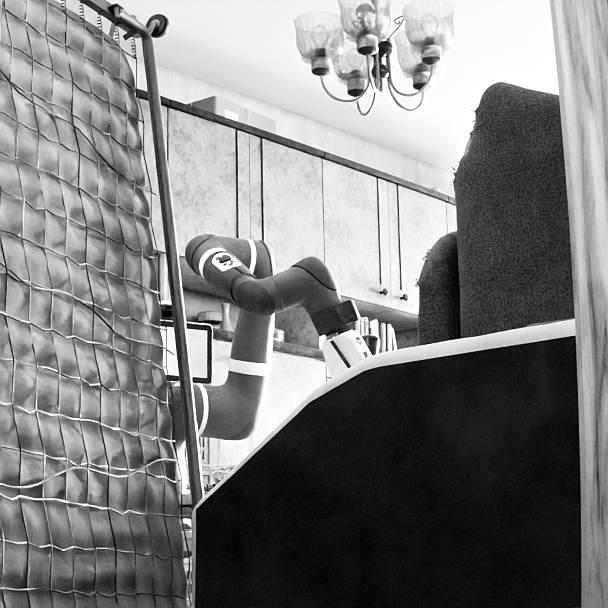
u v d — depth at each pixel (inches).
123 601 91.82
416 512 75.07
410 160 276.45
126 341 98.45
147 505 97.28
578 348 57.10
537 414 69.33
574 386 67.66
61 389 90.23
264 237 221.76
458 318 95.57
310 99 247.99
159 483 99.07
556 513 67.82
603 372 55.89
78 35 100.88
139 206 103.96
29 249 89.99
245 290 124.39
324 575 79.92
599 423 55.84
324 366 227.78
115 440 94.82
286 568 82.35
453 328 95.38
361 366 79.32
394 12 208.27
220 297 237.81
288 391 221.71
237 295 125.63
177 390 138.85
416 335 256.85
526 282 88.61
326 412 81.03
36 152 92.86
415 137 265.42
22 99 93.03
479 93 240.03
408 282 244.48
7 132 90.08
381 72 166.03
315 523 80.88
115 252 100.09
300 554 81.56
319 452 81.21
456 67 228.79
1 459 83.17
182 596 99.46
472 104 245.71
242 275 126.41
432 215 251.35
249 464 85.68
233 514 86.38
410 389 76.24
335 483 79.97
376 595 76.71
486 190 92.06
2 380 84.48
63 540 87.11
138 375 98.85
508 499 70.31
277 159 225.73
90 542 90.05
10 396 85.65
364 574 77.55
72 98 98.18
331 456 80.43
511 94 91.38
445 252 96.12
